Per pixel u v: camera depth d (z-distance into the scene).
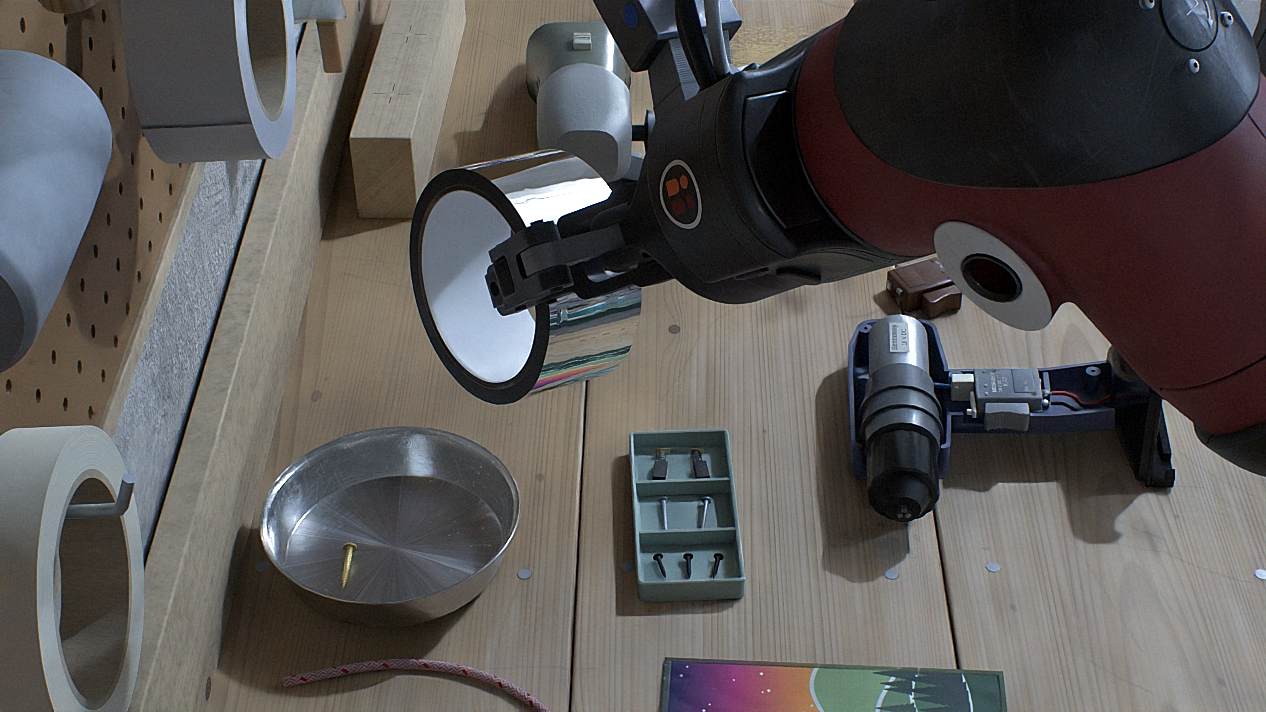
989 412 1.200
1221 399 0.590
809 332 1.332
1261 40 0.753
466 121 1.553
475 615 1.127
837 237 0.630
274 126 0.886
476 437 1.251
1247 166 0.559
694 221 0.638
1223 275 0.565
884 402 1.191
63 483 0.648
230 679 1.091
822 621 1.120
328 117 1.457
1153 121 0.541
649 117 1.393
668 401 1.276
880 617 1.122
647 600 1.131
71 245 0.570
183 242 1.120
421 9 1.552
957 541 1.170
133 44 0.826
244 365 1.169
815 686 1.079
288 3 0.926
